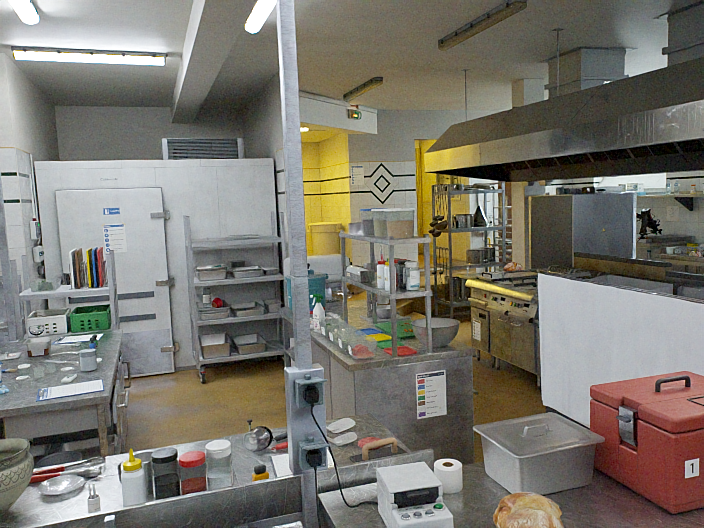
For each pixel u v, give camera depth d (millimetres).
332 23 4776
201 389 6027
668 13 4917
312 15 4550
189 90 6168
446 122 9959
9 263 4559
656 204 9097
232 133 8884
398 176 9765
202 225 6669
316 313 4226
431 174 11567
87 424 3268
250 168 6781
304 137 10156
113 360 3910
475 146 5877
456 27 5039
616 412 1909
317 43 5368
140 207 6373
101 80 6618
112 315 4914
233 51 5542
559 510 1668
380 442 2196
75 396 3200
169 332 6577
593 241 6907
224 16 3766
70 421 3240
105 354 4078
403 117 9712
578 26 5187
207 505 1845
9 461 1883
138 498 1861
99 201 6244
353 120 8904
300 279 1796
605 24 5167
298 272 1793
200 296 6729
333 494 1922
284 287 6411
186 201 6593
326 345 3861
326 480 1961
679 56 4933
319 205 11140
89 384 3386
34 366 3848
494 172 7279
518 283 5641
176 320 6670
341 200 9955
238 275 6301
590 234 6885
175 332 6678
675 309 2318
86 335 4684
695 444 1731
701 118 3503
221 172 6684
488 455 1979
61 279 6207
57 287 5075
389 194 9743
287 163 1758
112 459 2311
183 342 6715
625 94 4275
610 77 6096
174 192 6546
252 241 6266
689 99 3598
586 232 6866
